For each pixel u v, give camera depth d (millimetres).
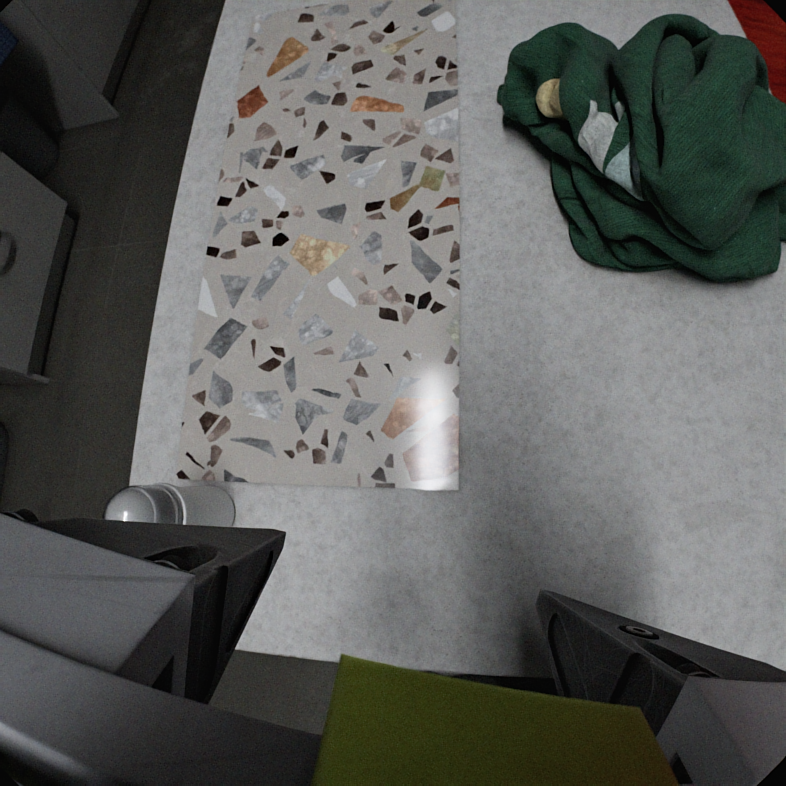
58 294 1434
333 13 458
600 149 299
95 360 1351
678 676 64
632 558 304
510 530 321
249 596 101
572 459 325
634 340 337
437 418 344
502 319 356
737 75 237
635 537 307
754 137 254
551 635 111
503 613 310
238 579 86
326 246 391
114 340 1355
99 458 1274
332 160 411
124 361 1332
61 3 1219
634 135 275
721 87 237
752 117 259
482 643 307
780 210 328
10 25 1114
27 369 1261
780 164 255
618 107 306
